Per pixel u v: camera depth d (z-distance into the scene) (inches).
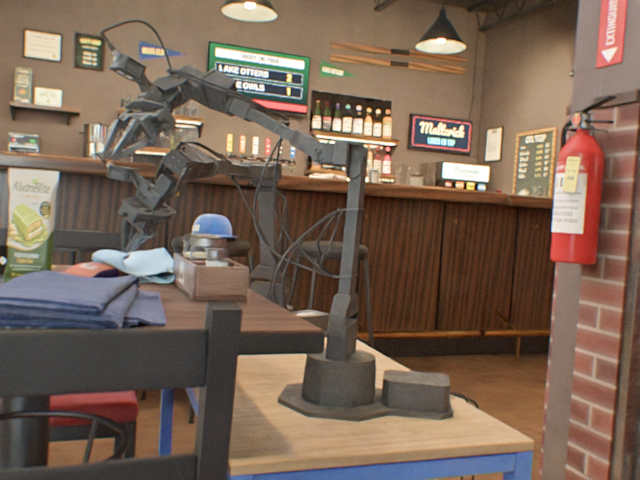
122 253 48.62
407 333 148.84
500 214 169.27
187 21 223.56
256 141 223.21
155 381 17.81
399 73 255.30
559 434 80.83
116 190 133.20
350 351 43.25
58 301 28.66
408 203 158.85
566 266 80.80
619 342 71.82
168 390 68.46
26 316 28.00
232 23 229.39
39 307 28.30
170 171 49.09
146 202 47.73
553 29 229.98
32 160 111.23
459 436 37.99
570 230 73.11
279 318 35.06
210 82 42.91
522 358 168.28
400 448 35.42
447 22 149.03
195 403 44.66
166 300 39.00
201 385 18.36
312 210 149.59
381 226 156.54
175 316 33.69
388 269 158.09
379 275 157.28
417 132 257.93
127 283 35.25
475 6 258.00
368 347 61.89
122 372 17.43
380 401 42.94
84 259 131.84
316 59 242.03
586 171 72.38
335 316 41.45
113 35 214.97
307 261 150.03
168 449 68.89
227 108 44.31
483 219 167.40
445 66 262.18
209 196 140.45
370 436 37.04
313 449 34.47
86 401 52.39
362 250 117.93
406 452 35.15
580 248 72.83
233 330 18.24
